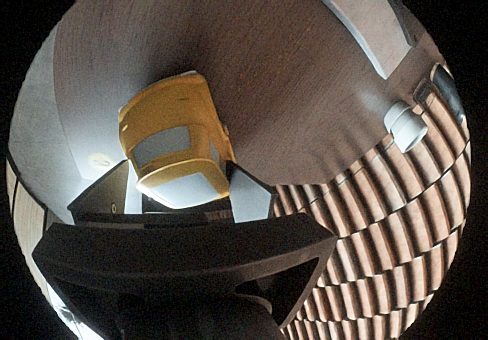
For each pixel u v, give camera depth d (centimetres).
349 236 48.7
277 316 6.4
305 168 32.8
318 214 59.6
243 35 9.8
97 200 5.7
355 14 6.9
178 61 10.4
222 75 12.5
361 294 37.1
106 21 5.4
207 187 11.6
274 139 21.9
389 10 5.2
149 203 56.7
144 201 55.1
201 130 9.9
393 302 25.6
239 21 8.8
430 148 25.4
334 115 20.3
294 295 5.6
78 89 8.3
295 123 20.1
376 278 34.4
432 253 18.9
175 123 9.3
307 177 37.6
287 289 6.1
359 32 8.4
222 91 13.8
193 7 7.2
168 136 9.3
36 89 33.6
